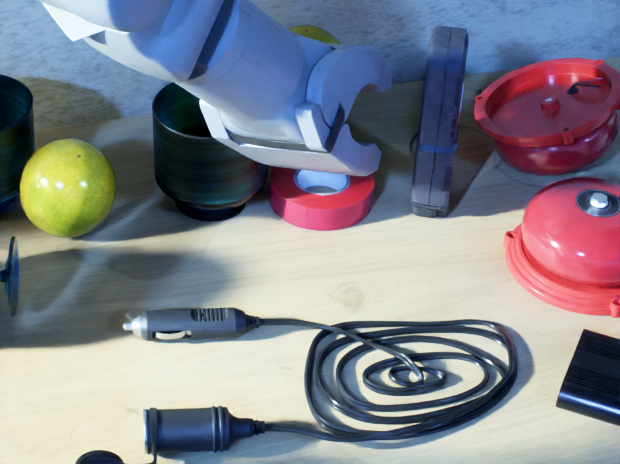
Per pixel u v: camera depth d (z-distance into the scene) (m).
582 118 1.023
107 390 0.869
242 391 0.875
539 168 1.047
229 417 0.821
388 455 0.837
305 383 0.877
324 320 0.934
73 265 0.966
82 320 0.920
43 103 1.111
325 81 0.865
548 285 0.959
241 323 0.903
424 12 1.174
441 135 0.983
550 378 0.899
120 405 0.859
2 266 0.961
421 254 0.996
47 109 1.115
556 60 1.107
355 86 0.901
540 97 1.085
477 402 0.869
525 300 0.961
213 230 1.006
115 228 1.002
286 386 0.881
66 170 0.946
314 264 0.981
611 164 1.102
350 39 1.167
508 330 0.935
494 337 0.924
